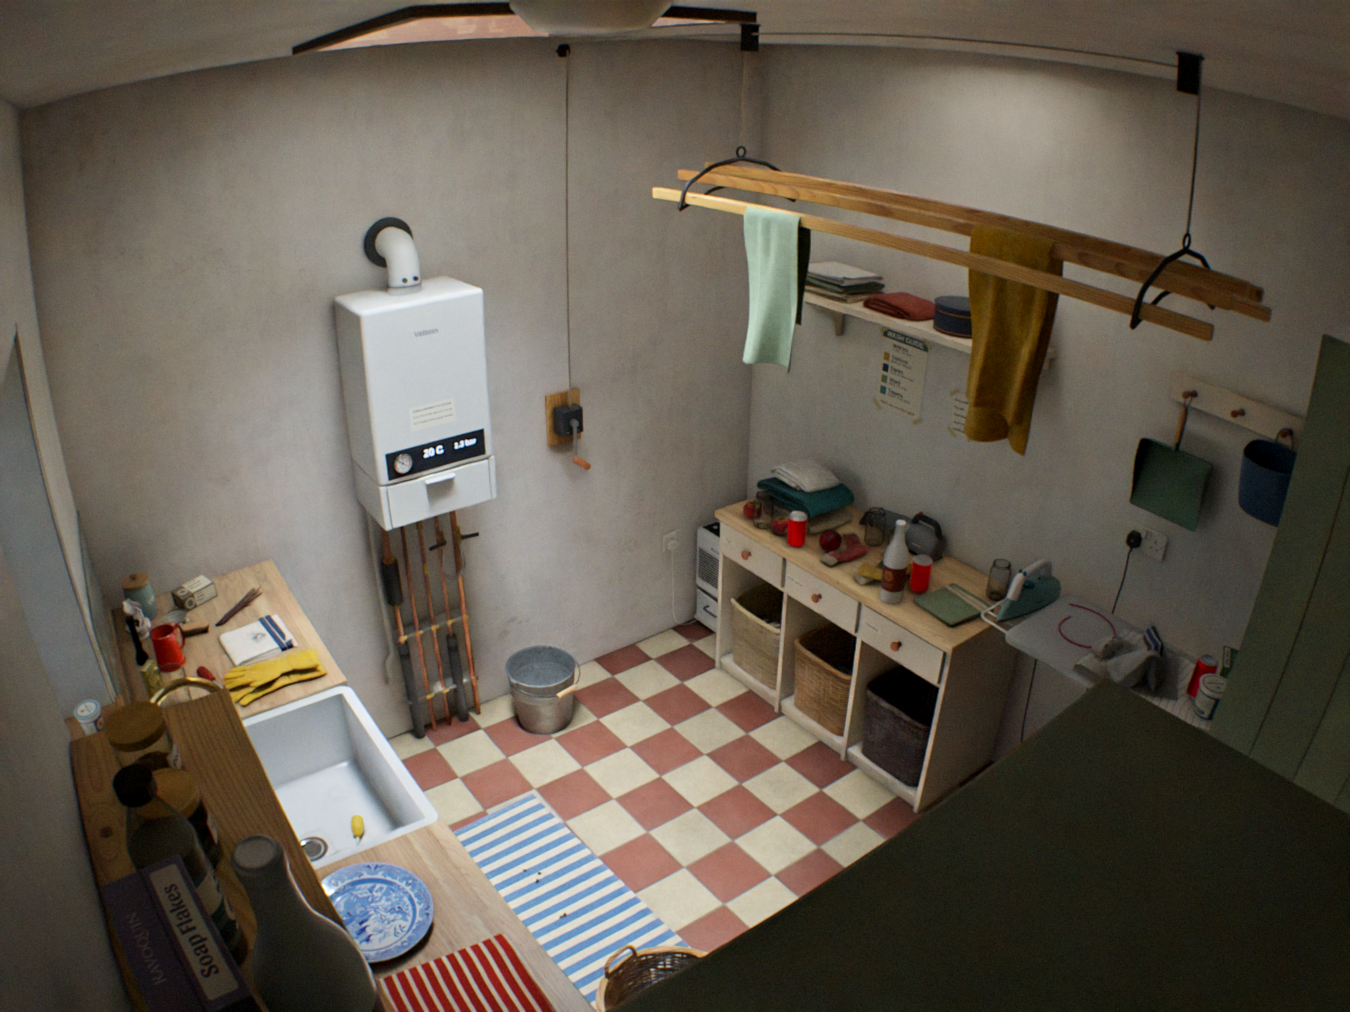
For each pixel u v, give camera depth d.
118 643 2.385
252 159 2.351
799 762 3.413
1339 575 1.527
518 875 2.862
